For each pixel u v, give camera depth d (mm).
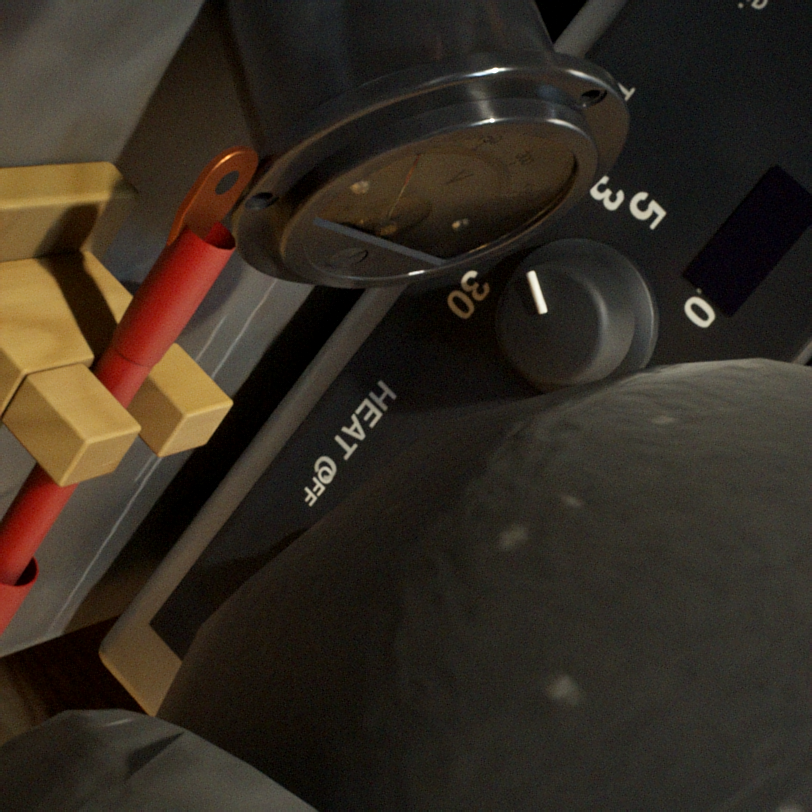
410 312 430
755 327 388
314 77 285
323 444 447
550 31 448
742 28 381
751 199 385
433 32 282
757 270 386
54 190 302
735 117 385
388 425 437
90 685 672
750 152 384
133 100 317
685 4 387
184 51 317
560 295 386
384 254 316
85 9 282
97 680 677
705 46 386
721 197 389
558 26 450
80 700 660
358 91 270
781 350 386
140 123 325
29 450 280
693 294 395
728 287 390
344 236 303
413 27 282
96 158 323
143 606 485
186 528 477
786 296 384
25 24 272
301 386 452
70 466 276
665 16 390
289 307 458
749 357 390
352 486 444
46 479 303
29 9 270
